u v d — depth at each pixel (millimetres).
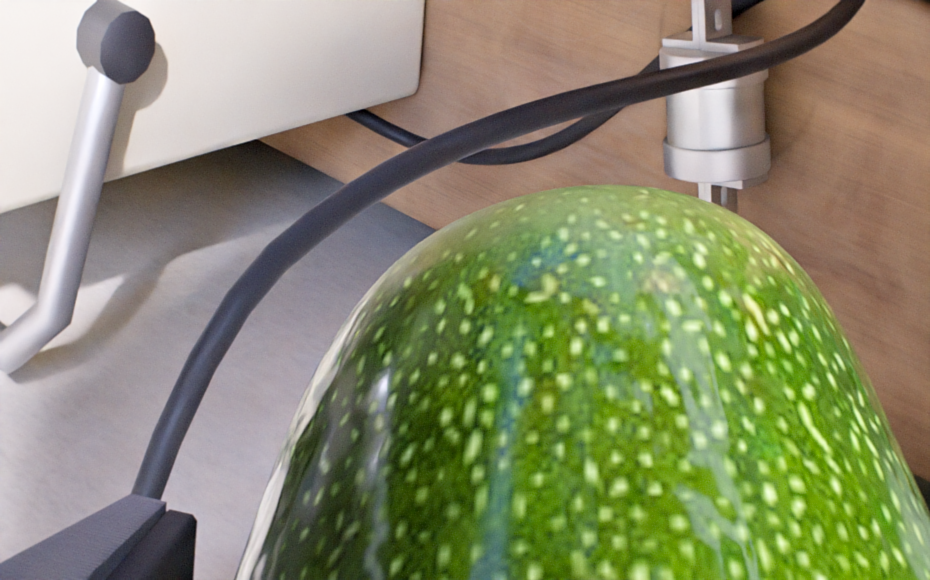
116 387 444
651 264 87
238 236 541
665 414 80
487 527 77
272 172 595
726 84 388
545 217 91
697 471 78
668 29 428
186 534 83
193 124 433
